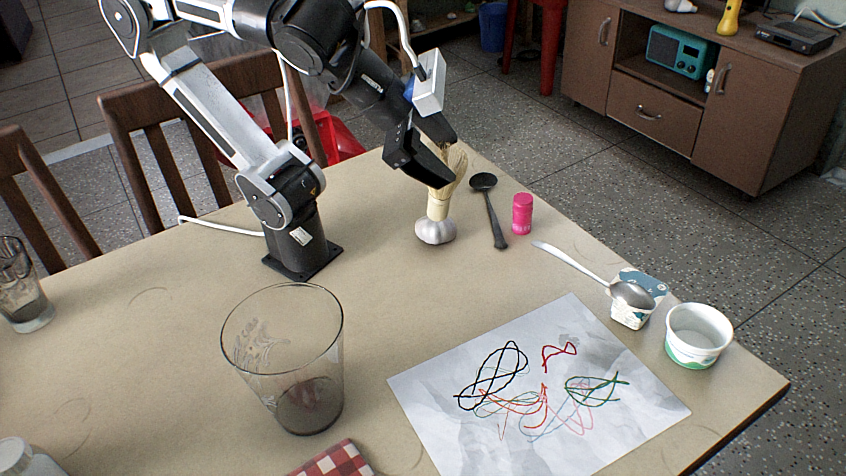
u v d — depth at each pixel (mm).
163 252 899
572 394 665
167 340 763
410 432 641
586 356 704
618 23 2201
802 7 1976
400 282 819
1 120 2931
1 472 533
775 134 1834
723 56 1880
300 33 558
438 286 809
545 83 2722
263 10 580
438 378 693
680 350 671
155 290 836
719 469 1343
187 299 818
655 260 1880
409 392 680
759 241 1918
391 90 622
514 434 631
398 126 635
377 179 1013
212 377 713
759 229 1963
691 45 2088
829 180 2145
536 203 936
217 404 683
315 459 617
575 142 2438
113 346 760
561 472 596
